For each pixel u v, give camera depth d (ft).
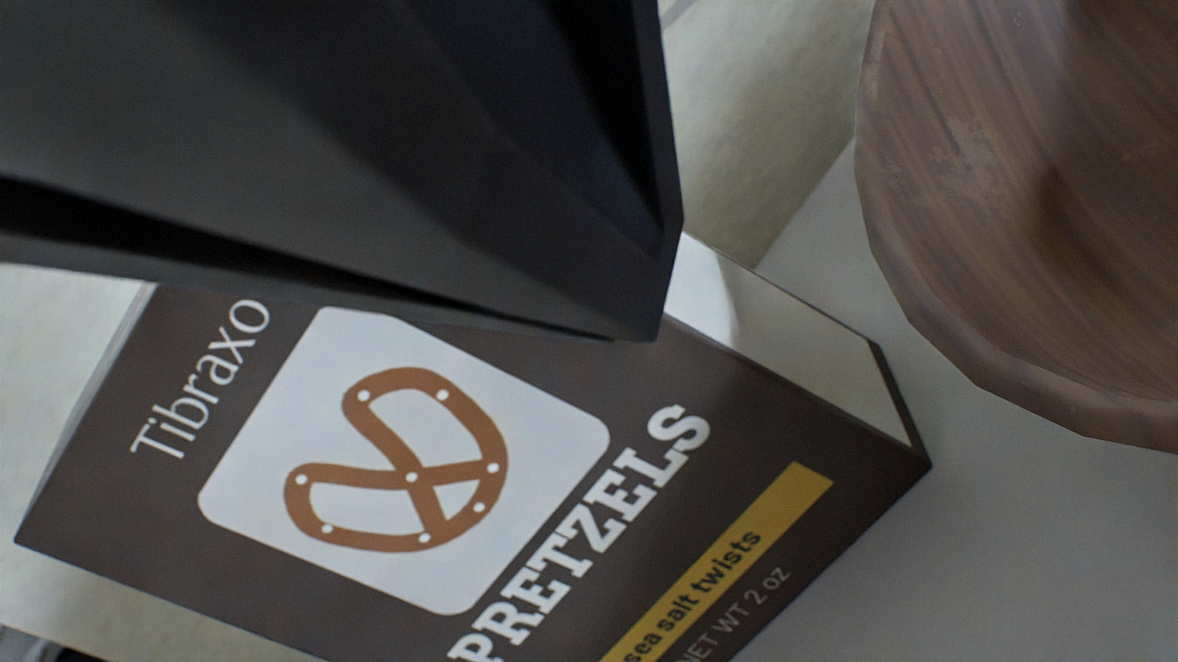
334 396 0.873
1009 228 0.753
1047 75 0.848
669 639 1.039
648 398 0.891
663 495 0.946
